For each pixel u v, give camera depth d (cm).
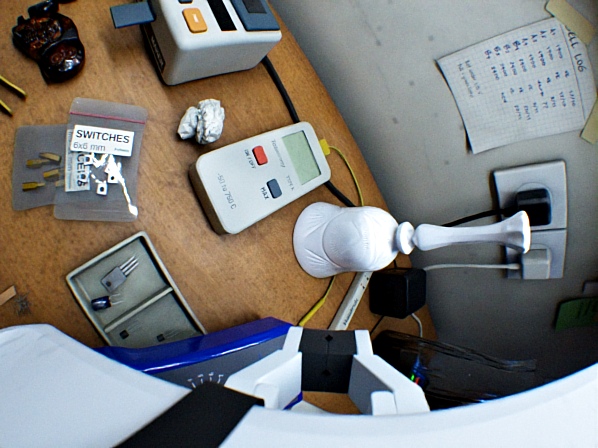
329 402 24.2
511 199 21.6
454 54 18.0
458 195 27.1
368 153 32.6
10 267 9.0
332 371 7.1
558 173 16.2
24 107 9.8
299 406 21.5
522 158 19.1
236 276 19.4
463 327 39.9
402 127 27.0
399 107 25.7
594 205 14.7
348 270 21.2
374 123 29.1
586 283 17.9
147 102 15.8
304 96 25.7
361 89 27.3
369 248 18.2
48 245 11.0
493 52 15.4
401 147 28.8
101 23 12.9
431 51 19.4
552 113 14.5
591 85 10.1
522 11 11.3
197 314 17.1
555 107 13.9
